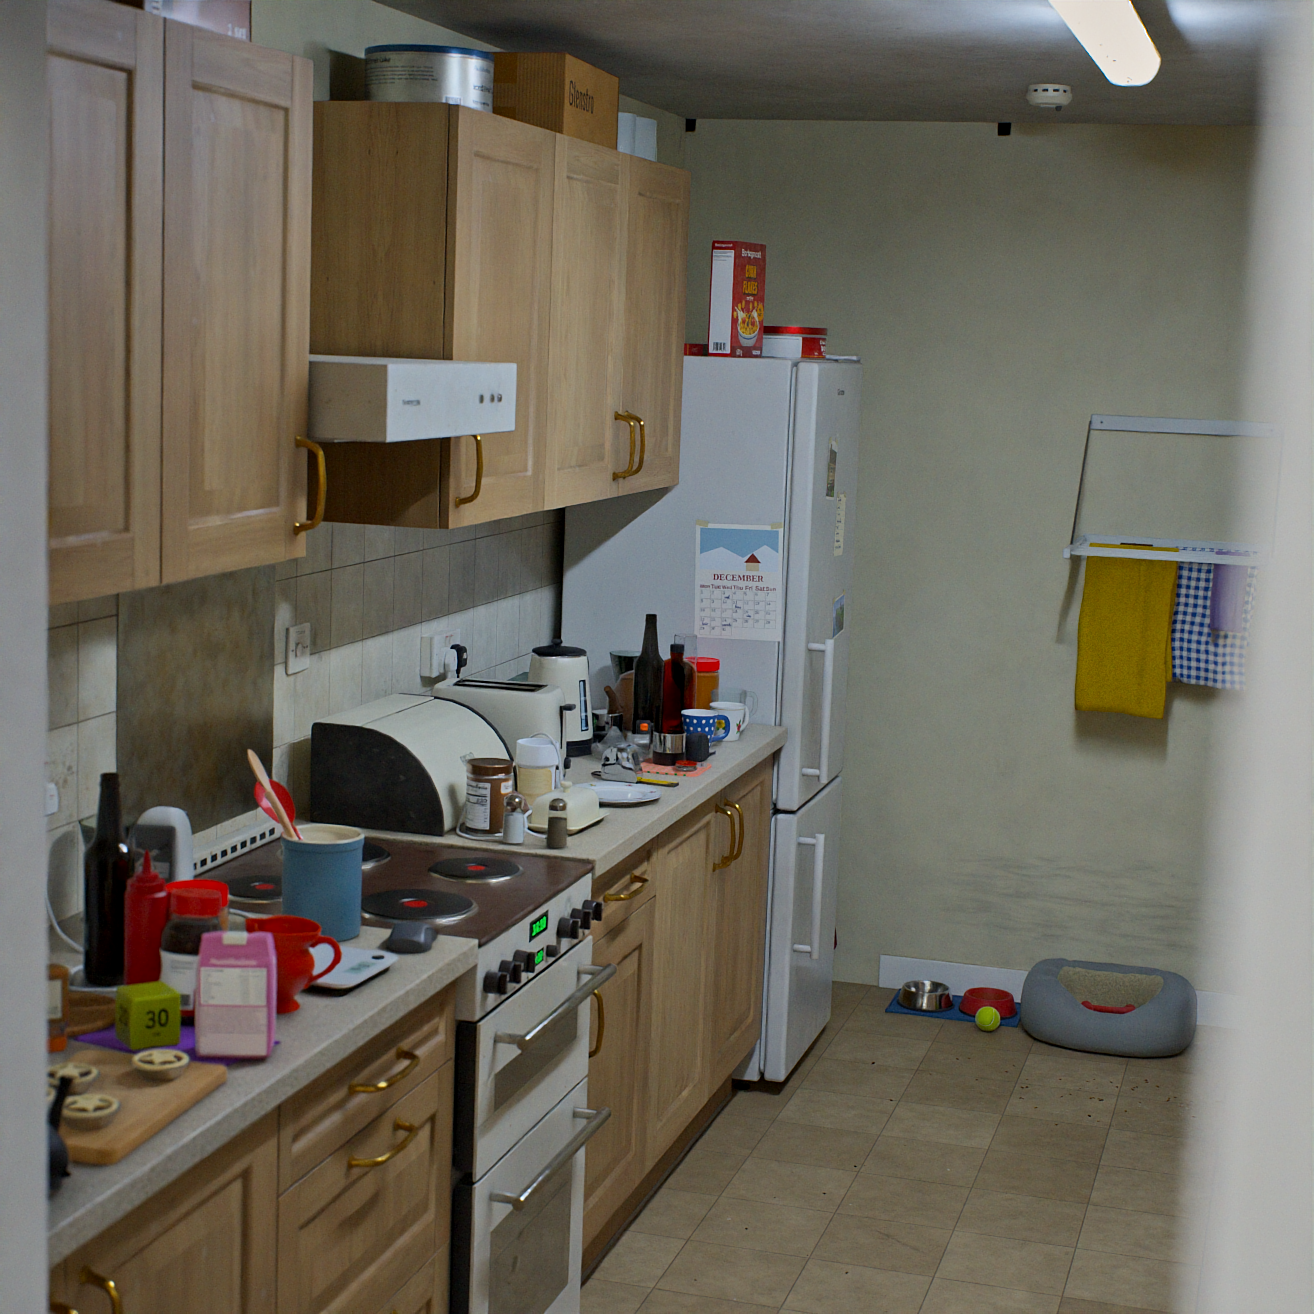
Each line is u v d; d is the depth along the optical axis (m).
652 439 5.051
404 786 4.019
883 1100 5.446
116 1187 2.348
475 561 4.939
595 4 4.132
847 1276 4.414
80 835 3.411
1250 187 5.863
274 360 3.204
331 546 4.206
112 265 2.755
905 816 6.330
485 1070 3.417
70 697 3.353
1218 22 4.055
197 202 2.957
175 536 2.957
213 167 2.983
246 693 3.904
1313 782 0.298
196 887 2.994
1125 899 6.187
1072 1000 5.915
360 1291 3.097
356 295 3.886
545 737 4.436
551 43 4.721
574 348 4.474
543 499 4.360
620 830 4.117
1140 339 5.989
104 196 2.725
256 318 3.136
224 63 2.988
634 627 5.378
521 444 4.219
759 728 5.247
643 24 4.375
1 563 1.600
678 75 5.215
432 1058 3.295
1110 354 6.015
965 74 4.981
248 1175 2.732
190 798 3.735
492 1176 3.485
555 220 4.303
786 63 4.908
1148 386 5.998
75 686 3.364
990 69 4.874
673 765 4.721
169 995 2.784
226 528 3.095
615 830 4.116
